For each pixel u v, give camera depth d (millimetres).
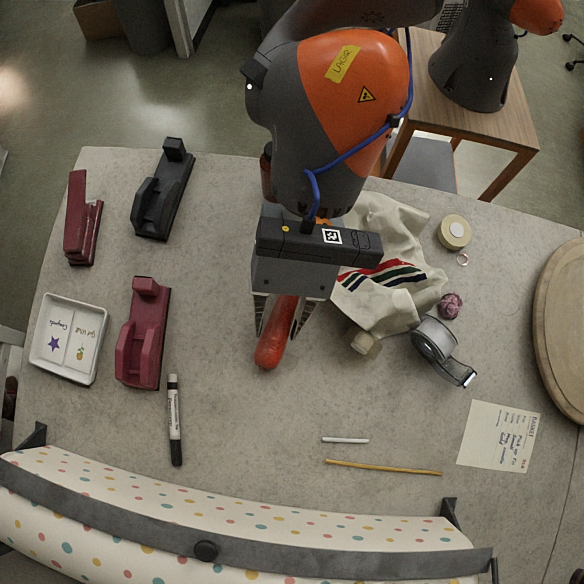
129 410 577
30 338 597
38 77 1836
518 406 588
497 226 663
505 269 644
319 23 386
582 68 1996
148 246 640
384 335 608
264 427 578
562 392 554
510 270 644
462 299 630
